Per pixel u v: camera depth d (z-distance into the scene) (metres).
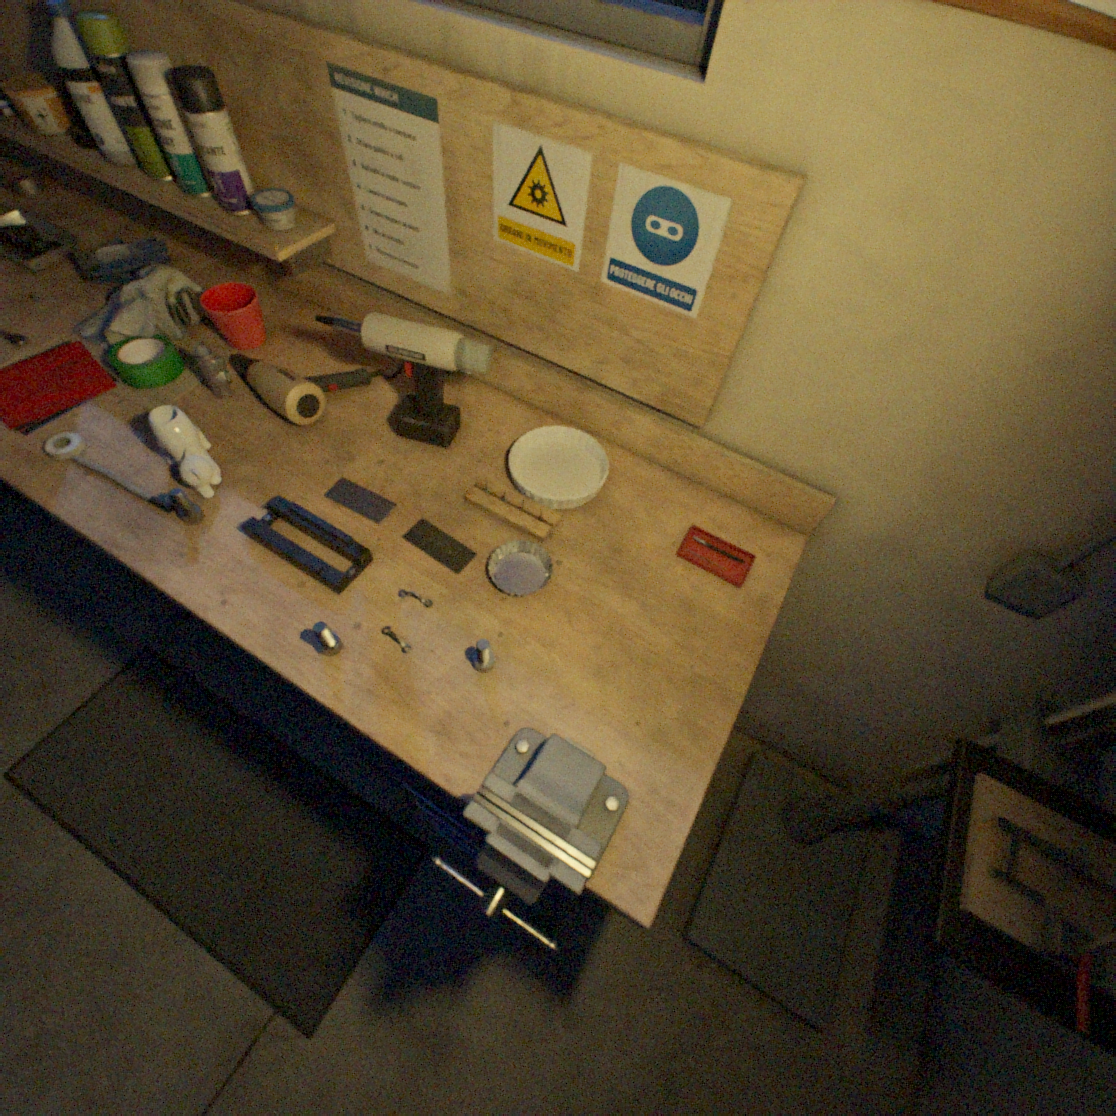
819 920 1.371
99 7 0.965
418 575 0.864
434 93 0.763
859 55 0.541
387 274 1.058
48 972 1.236
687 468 1.009
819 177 0.624
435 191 0.872
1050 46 0.475
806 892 1.404
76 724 1.534
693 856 1.475
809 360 0.776
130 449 0.962
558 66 0.681
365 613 0.820
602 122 0.679
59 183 1.457
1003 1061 1.083
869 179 0.602
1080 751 0.761
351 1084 1.174
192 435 0.899
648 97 0.655
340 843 1.422
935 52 0.514
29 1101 1.111
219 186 0.981
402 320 0.862
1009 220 0.567
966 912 0.640
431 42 0.740
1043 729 0.800
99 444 0.963
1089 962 0.585
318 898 1.351
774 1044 1.267
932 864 1.509
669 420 0.982
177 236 1.343
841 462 0.862
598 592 0.873
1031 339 0.627
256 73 0.893
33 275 1.222
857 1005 1.320
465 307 1.014
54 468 0.926
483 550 0.900
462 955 1.314
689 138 0.663
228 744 1.537
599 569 0.897
